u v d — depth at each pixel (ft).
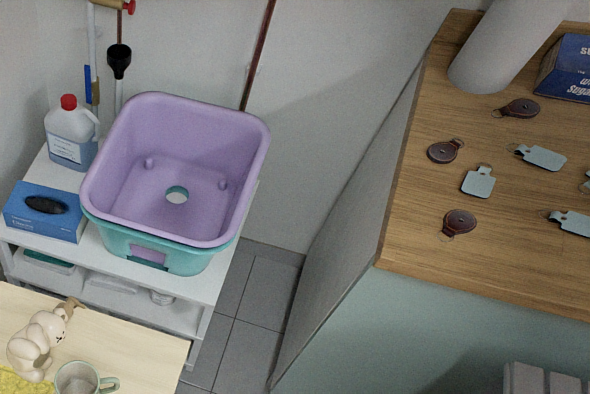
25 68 5.121
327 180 5.364
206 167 5.118
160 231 4.054
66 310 3.444
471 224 3.202
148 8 4.570
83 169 5.242
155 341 3.471
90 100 5.256
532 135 3.541
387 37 4.116
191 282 4.684
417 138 3.561
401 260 3.123
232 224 4.077
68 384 3.310
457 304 3.393
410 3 3.898
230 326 6.227
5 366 3.385
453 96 3.725
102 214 4.138
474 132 3.570
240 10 4.313
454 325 3.567
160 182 5.106
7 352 3.190
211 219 4.889
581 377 3.579
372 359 4.243
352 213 4.505
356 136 4.857
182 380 5.914
